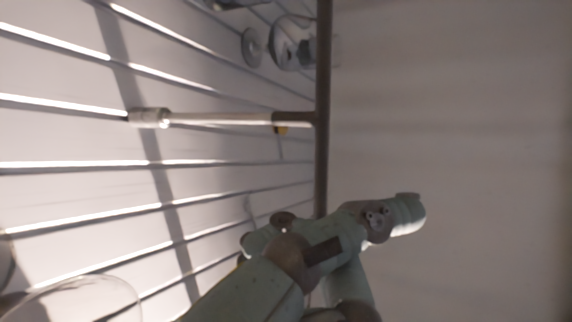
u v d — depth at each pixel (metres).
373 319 0.082
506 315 0.723
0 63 0.247
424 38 0.809
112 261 0.348
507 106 0.720
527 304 0.699
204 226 0.485
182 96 0.425
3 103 0.260
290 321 0.075
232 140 0.536
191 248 0.462
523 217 0.706
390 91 0.851
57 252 0.295
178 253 0.439
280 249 0.084
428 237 0.794
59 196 0.293
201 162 0.486
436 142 0.790
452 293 0.775
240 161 0.584
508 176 0.718
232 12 0.511
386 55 0.853
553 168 0.683
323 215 0.257
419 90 0.816
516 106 0.712
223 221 0.529
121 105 0.344
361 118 0.884
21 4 0.257
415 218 0.100
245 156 0.576
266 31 0.613
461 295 0.765
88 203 0.318
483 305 0.745
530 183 0.698
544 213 0.688
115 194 0.345
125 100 0.348
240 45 0.538
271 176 0.675
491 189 0.731
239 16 0.529
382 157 0.861
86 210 0.317
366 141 0.877
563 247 0.672
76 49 0.300
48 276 0.289
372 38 0.877
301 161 0.852
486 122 0.742
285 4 0.677
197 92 0.450
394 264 0.839
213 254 0.511
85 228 0.317
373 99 0.869
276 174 0.696
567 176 0.670
